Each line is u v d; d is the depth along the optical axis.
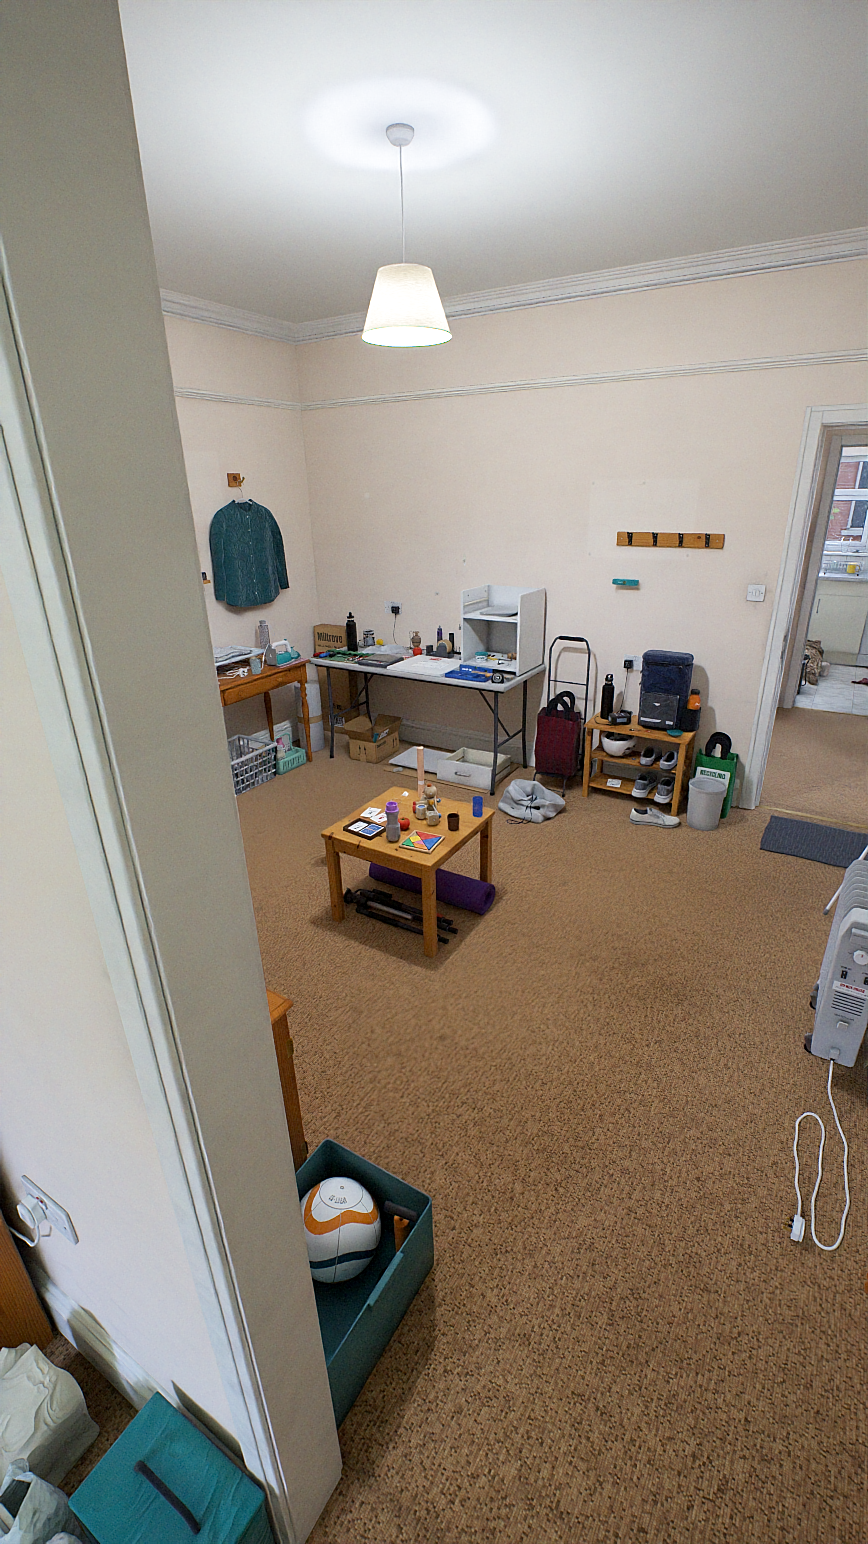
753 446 3.328
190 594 0.622
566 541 3.977
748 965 2.672
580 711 4.310
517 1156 1.924
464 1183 1.851
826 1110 2.044
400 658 4.380
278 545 4.580
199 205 2.439
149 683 0.603
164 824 0.646
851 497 7.010
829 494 5.033
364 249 2.932
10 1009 0.968
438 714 4.899
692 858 3.444
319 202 2.438
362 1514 1.243
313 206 2.471
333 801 4.140
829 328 3.018
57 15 0.441
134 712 0.595
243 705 4.665
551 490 3.919
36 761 0.663
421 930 2.872
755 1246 1.680
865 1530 1.207
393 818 2.692
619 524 3.789
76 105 0.462
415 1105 2.090
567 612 4.126
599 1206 1.784
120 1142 0.922
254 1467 1.098
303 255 2.992
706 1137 1.968
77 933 0.754
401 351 4.093
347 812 3.996
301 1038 2.353
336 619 5.084
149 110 1.816
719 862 3.403
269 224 2.631
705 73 1.691
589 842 3.616
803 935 2.842
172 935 0.680
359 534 4.712
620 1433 1.347
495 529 4.180
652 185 2.338
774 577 3.481
